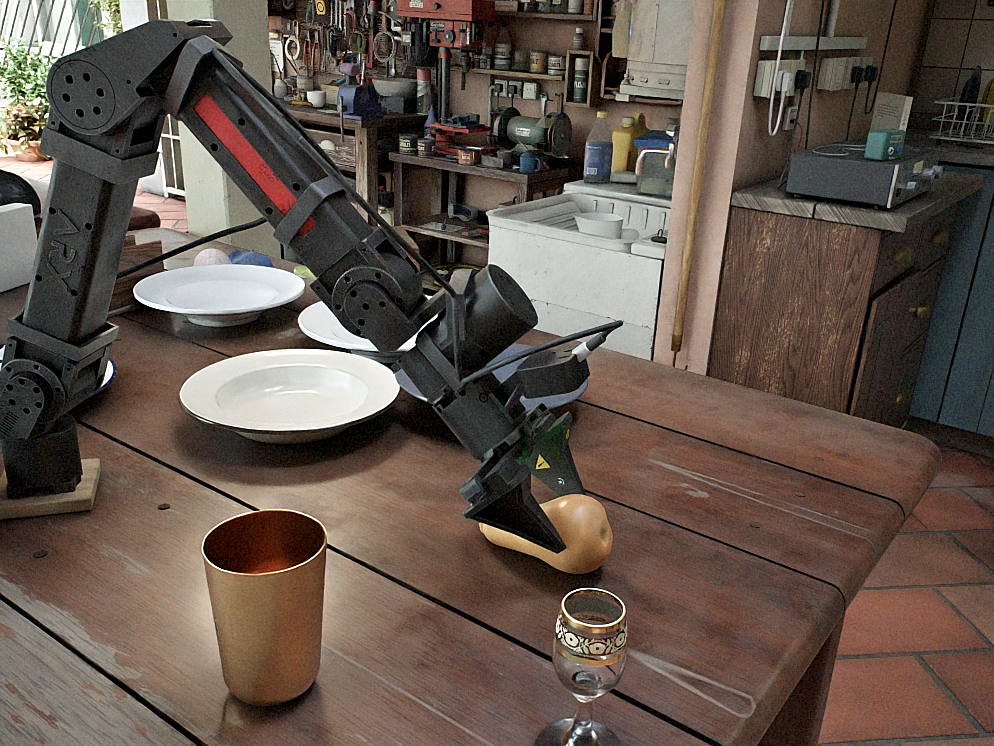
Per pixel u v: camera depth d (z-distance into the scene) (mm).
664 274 2304
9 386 776
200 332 1285
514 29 4041
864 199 1989
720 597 748
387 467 932
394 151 4067
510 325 705
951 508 2520
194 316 1284
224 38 709
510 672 652
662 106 3726
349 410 1042
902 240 2149
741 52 2040
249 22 2459
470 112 4306
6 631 671
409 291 722
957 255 2687
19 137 6970
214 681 631
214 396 995
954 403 2804
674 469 959
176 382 1113
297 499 864
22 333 763
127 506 840
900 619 2035
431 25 3933
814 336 2128
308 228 702
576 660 533
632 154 3142
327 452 957
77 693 615
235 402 1036
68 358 772
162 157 5763
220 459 932
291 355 1109
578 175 3978
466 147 4019
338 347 1255
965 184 2377
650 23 2768
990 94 2843
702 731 607
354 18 4452
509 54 4023
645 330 2394
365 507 855
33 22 7879
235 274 1435
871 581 2167
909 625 2016
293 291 1359
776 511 887
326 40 4615
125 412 1027
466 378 710
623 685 644
